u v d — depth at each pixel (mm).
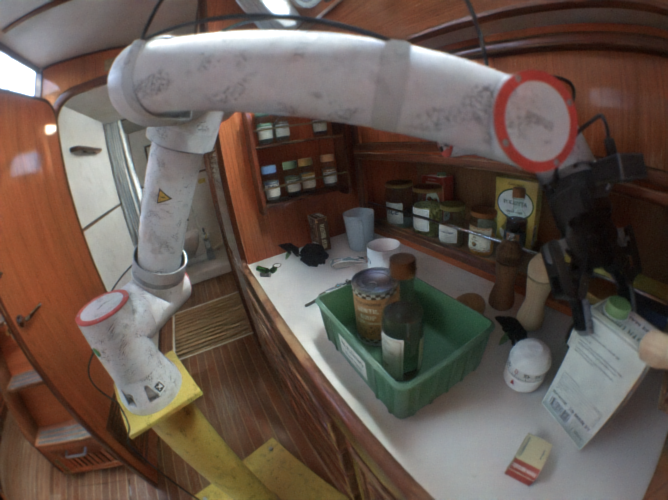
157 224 389
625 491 96
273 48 165
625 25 155
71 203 872
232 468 552
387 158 726
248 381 1440
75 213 901
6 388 498
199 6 558
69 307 720
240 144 692
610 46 202
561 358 323
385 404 319
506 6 253
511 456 217
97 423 613
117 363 341
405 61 160
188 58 169
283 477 880
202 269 2708
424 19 373
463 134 186
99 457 738
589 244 206
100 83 816
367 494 378
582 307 203
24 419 528
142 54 169
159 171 348
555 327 387
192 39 170
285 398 1317
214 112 339
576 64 276
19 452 504
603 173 170
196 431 468
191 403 488
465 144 198
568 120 151
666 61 129
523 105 154
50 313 589
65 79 701
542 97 149
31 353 425
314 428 574
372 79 168
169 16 715
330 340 461
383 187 985
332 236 931
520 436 236
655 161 216
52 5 275
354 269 703
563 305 408
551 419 240
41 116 601
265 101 192
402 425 295
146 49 170
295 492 814
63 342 615
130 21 643
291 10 526
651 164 224
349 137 857
